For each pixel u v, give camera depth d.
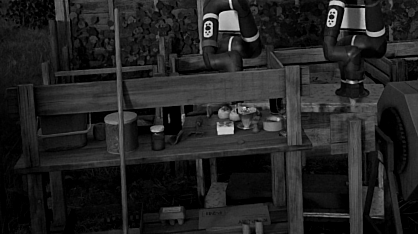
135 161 2.872
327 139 4.736
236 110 3.065
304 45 5.711
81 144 3.028
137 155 2.900
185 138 3.104
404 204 3.965
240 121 3.333
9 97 2.784
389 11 5.760
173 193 4.306
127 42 5.520
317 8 5.704
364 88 3.704
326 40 3.249
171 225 3.323
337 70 5.298
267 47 5.459
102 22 5.499
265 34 5.680
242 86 2.899
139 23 5.513
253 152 2.931
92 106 2.831
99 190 4.424
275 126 3.150
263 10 5.624
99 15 5.484
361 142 2.632
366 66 5.500
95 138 3.129
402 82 3.066
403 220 3.787
